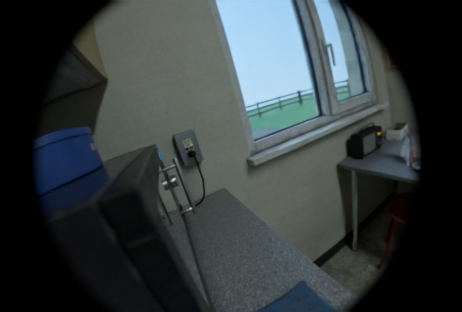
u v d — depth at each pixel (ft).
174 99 2.138
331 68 3.053
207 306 0.656
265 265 1.124
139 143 2.065
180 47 2.064
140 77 1.956
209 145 2.391
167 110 2.128
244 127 2.644
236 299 0.945
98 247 0.378
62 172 0.811
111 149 1.957
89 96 1.783
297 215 3.220
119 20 1.751
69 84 1.457
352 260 3.607
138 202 0.401
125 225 0.397
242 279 1.069
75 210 0.351
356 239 3.689
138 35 1.865
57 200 0.463
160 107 2.092
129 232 0.402
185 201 2.382
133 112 1.989
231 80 2.460
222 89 2.342
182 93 2.162
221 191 2.456
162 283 0.452
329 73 3.049
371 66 3.623
